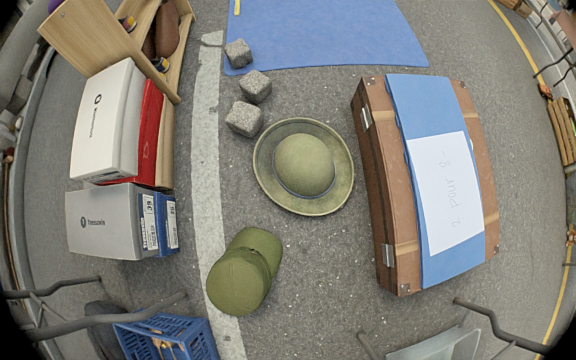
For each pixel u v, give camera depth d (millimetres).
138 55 487
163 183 637
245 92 732
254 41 844
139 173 520
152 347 532
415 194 510
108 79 448
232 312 528
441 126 545
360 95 646
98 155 397
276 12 889
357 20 877
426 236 481
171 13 701
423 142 534
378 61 818
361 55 824
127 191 458
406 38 857
